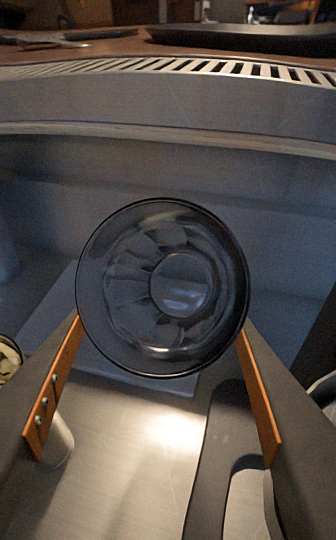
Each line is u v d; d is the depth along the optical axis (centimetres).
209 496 25.0
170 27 49.4
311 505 7.0
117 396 34.7
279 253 41.5
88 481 27.8
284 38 29.1
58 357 12.2
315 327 21.2
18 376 11.0
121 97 22.4
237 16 816.5
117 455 29.9
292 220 37.6
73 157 43.4
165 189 42.2
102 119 24.0
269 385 10.9
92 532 24.7
